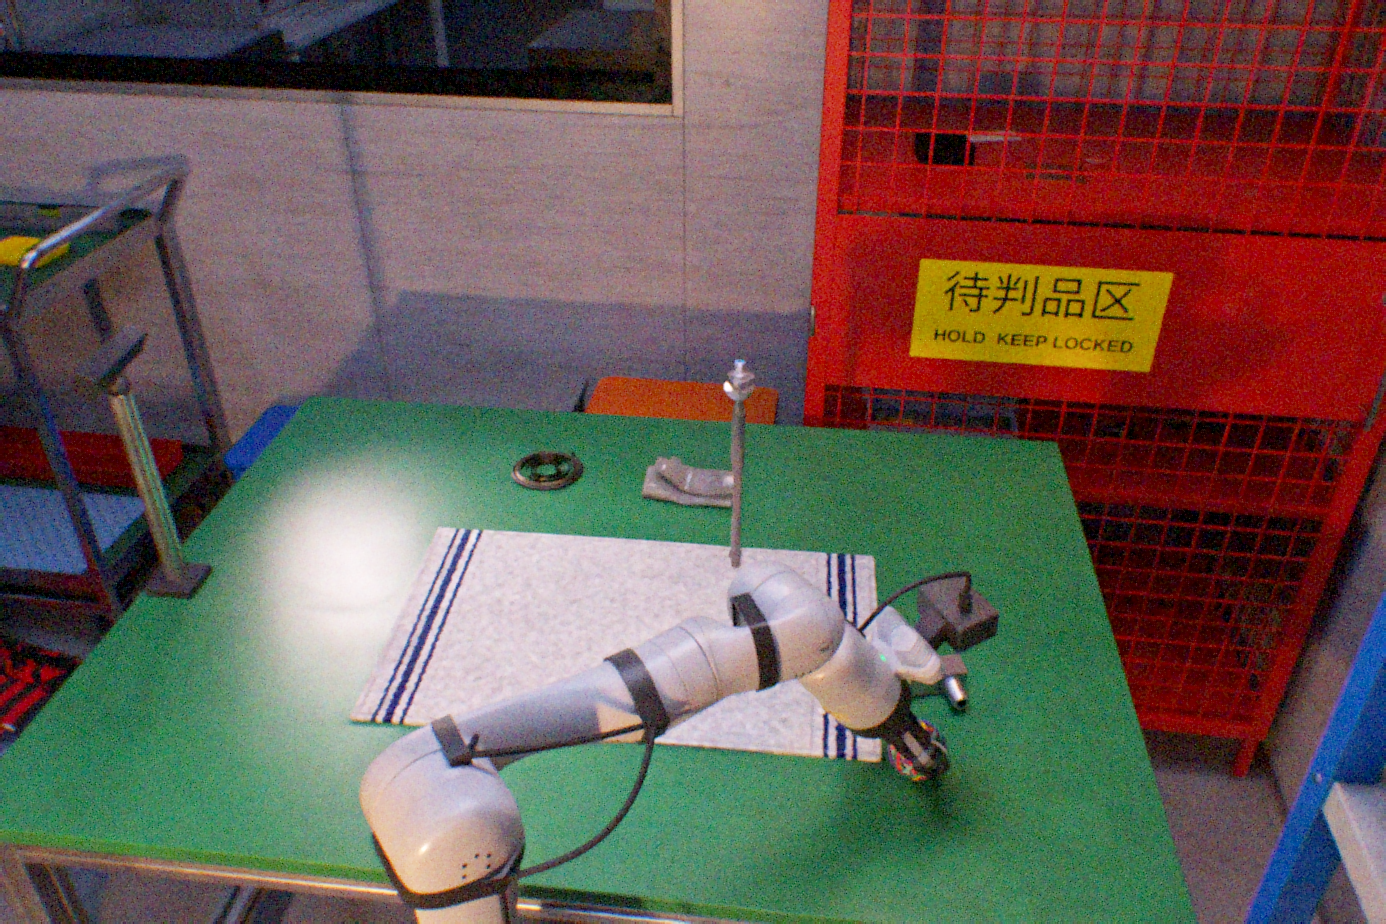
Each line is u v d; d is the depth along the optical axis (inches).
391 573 57.38
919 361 68.62
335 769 46.29
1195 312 64.43
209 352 104.56
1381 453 70.88
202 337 103.78
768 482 64.61
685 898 41.08
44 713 48.97
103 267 87.57
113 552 94.61
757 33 82.26
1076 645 52.79
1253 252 62.12
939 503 62.81
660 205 90.43
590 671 33.59
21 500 101.00
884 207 64.76
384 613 54.71
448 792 29.58
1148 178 61.04
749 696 49.67
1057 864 42.36
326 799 44.96
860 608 54.81
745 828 43.76
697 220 90.65
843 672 37.79
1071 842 43.22
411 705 49.18
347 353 102.39
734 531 56.21
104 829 43.69
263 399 106.55
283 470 65.63
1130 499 72.71
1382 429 66.59
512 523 61.13
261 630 53.63
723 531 60.52
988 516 61.74
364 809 31.21
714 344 96.43
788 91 84.16
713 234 91.09
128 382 50.49
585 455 67.08
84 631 97.98
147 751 47.11
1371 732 34.29
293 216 95.75
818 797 45.07
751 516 61.72
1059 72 79.44
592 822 44.00
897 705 40.54
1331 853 37.24
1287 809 80.50
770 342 95.55
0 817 44.18
